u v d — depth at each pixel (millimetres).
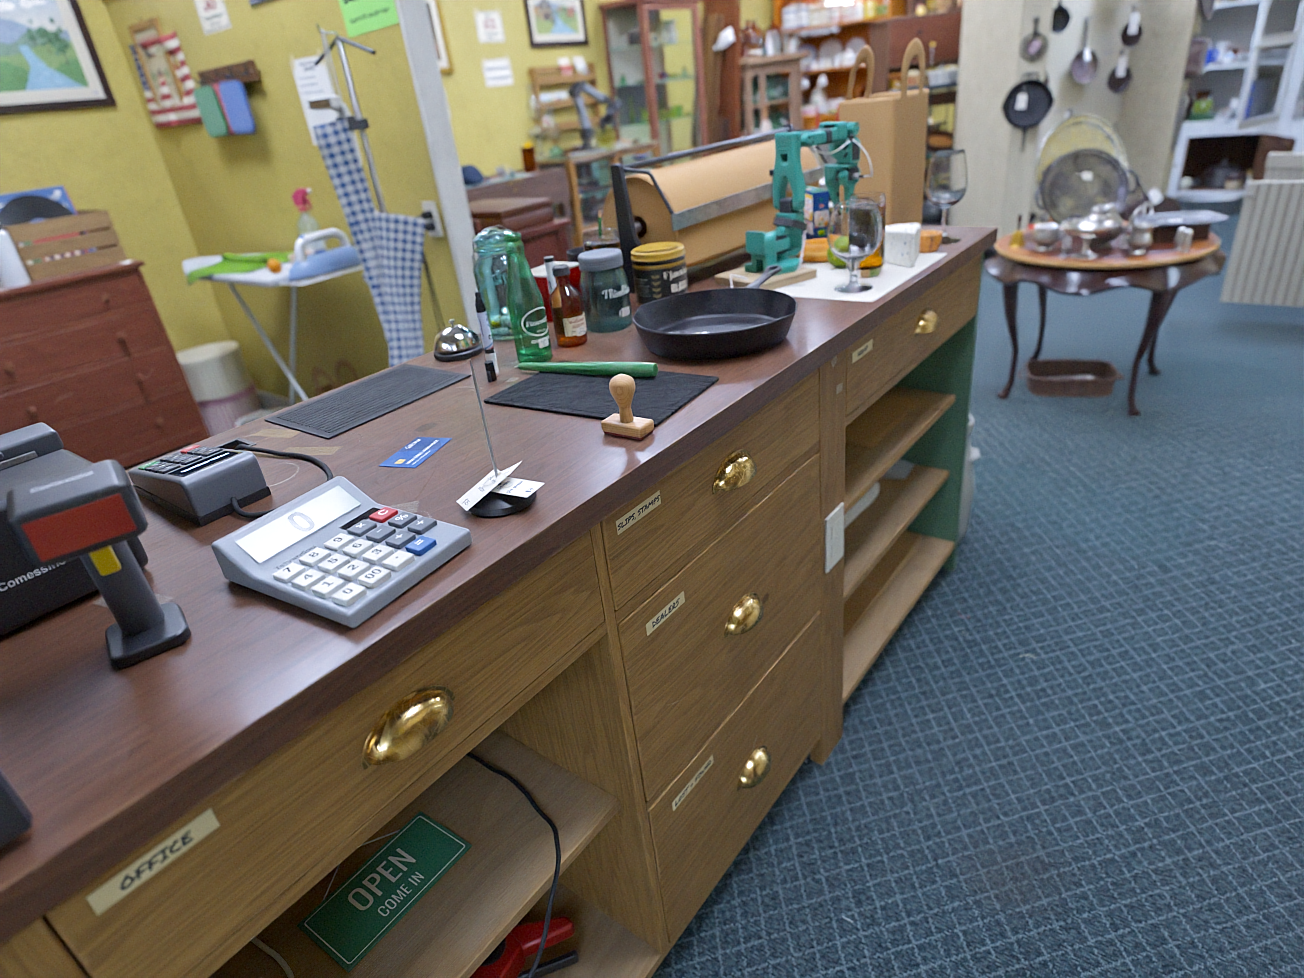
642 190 1523
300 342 3634
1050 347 3710
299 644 642
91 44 3360
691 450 952
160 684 615
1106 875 1372
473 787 1142
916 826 1500
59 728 581
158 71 3329
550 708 1103
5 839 476
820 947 1315
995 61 4699
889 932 1325
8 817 474
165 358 3457
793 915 1370
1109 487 2525
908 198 1766
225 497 869
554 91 5478
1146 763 1570
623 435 947
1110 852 1410
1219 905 1305
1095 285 2732
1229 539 2206
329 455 1000
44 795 522
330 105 2326
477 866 1023
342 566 707
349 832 680
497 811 1099
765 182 1734
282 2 2655
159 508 912
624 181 1492
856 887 1403
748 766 1329
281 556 733
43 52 3250
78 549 556
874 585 1995
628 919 1255
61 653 669
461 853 1040
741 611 1173
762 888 1422
